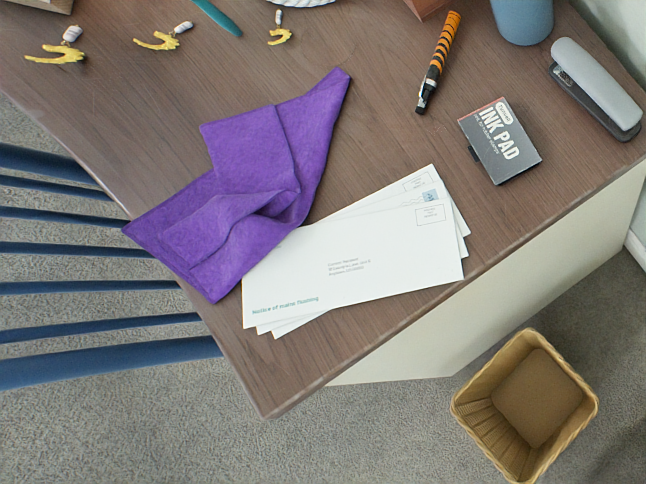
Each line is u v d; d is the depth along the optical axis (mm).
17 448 1276
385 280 600
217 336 590
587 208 777
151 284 759
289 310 591
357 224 618
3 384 572
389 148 651
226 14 697
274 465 1248
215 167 635
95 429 1278
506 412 1270
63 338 1329
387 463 1246
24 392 1303
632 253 1365
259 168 635
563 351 1314
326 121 645
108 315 1341
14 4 687
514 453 1115
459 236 616
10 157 816
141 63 675
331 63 681
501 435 1138
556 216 630
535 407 1274
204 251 608
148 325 711
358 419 1271
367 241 612
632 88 675
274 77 675
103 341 1326
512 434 1201
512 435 1199
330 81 672
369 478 1238
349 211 626
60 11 684
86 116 656
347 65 681
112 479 1253
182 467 1252
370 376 779
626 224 1107
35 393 1301
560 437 1117
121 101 662
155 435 1271
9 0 685
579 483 1234
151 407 1286
